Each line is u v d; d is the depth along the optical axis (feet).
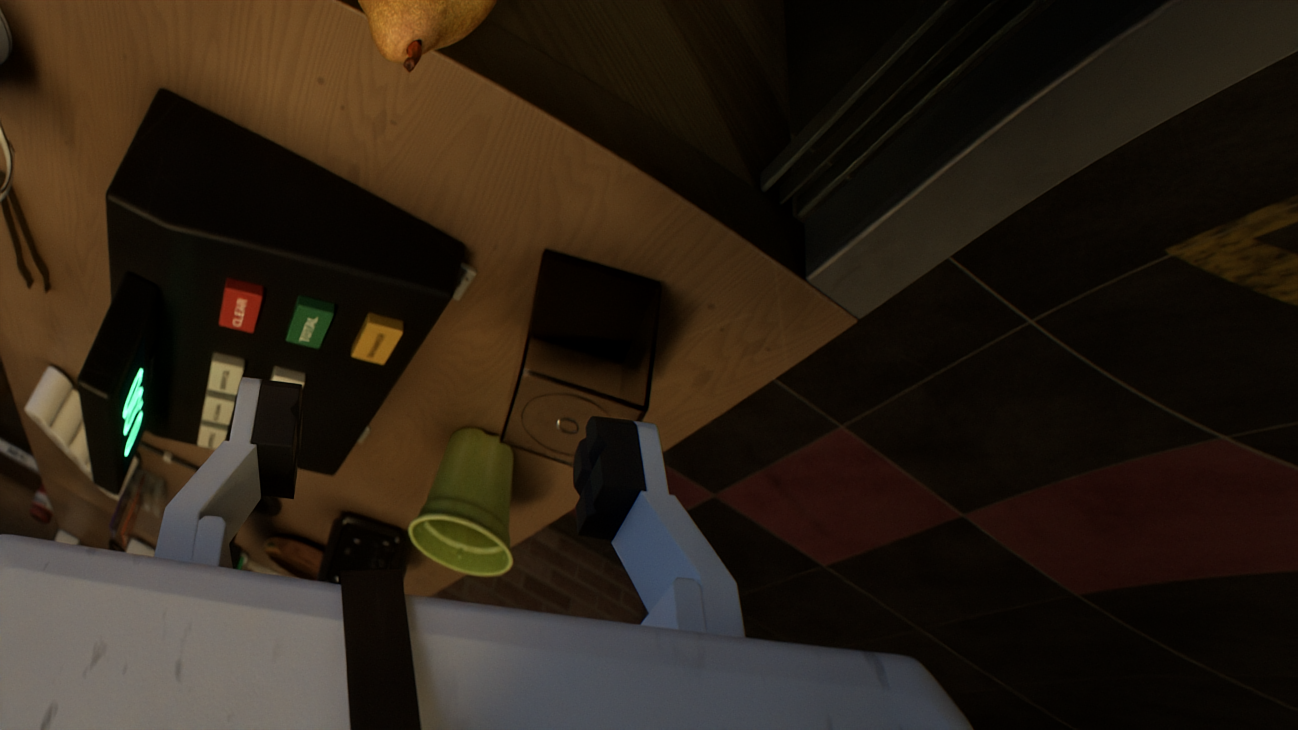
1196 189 2.886
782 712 0.344
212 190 1.437
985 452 4.638
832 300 1.146
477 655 0.383
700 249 1.212
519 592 8.543
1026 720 6.991
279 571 3.909
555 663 0.375
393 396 2.072
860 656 0.354
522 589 8.572
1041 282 3.521
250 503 0.539
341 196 1.473
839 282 1.106
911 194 0.924
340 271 1.433
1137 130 0.719
